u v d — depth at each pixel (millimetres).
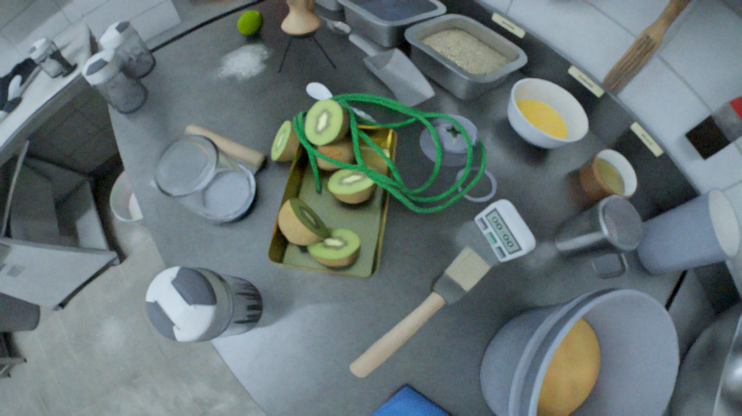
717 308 296
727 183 247
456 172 399
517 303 332
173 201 376
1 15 368
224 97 448
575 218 330
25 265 710
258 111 436
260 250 354
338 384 296
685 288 329
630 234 262
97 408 893
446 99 450
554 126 405
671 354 180
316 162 372
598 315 278
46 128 889
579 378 255
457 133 384
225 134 419
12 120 463
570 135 392
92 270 1063
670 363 177
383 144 399
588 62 370
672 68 250
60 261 863
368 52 454
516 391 193
